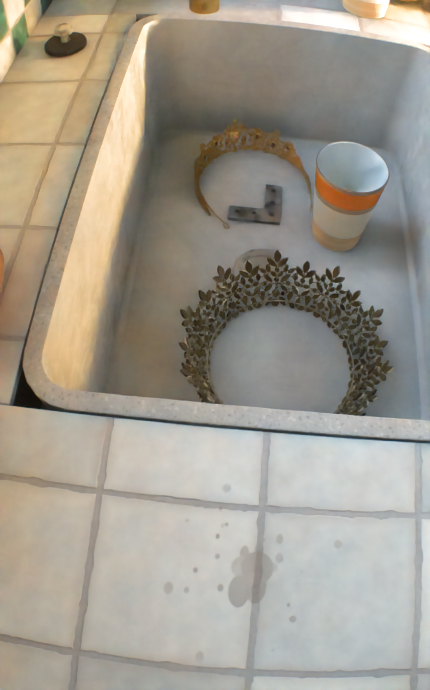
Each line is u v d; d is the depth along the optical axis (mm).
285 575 334
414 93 655
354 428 377
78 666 306
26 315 419
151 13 628
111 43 593
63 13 635
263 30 621
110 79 554
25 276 436
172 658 310
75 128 518
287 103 707
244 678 304
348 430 376
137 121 631
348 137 740
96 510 352
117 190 573
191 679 304
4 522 347
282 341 606
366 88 671
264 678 304
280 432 382
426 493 357
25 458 367
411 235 670
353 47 624
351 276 647
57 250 445
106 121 520
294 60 652
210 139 753
